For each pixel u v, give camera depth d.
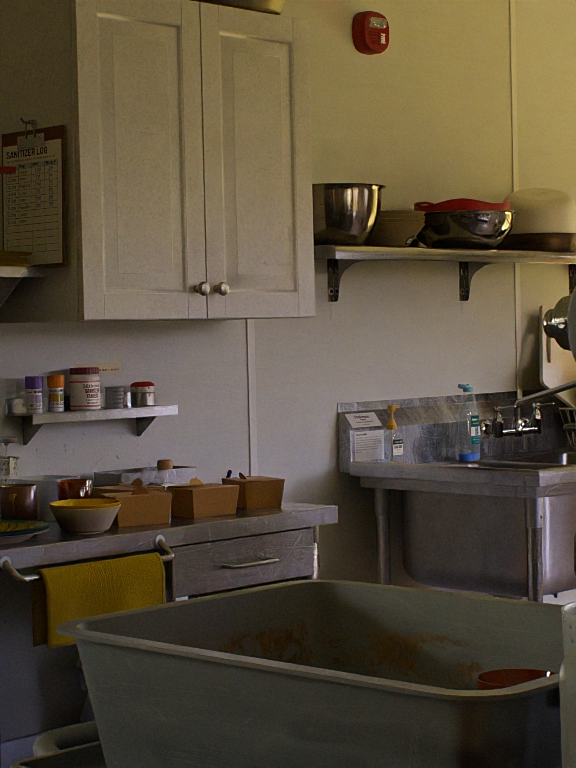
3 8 3.997
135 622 1.679
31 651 4.138
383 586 1.815
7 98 4.000
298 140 4.335
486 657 1.704
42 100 3.909
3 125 4.015
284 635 1.824
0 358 4.067
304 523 3.925
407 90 5.138
